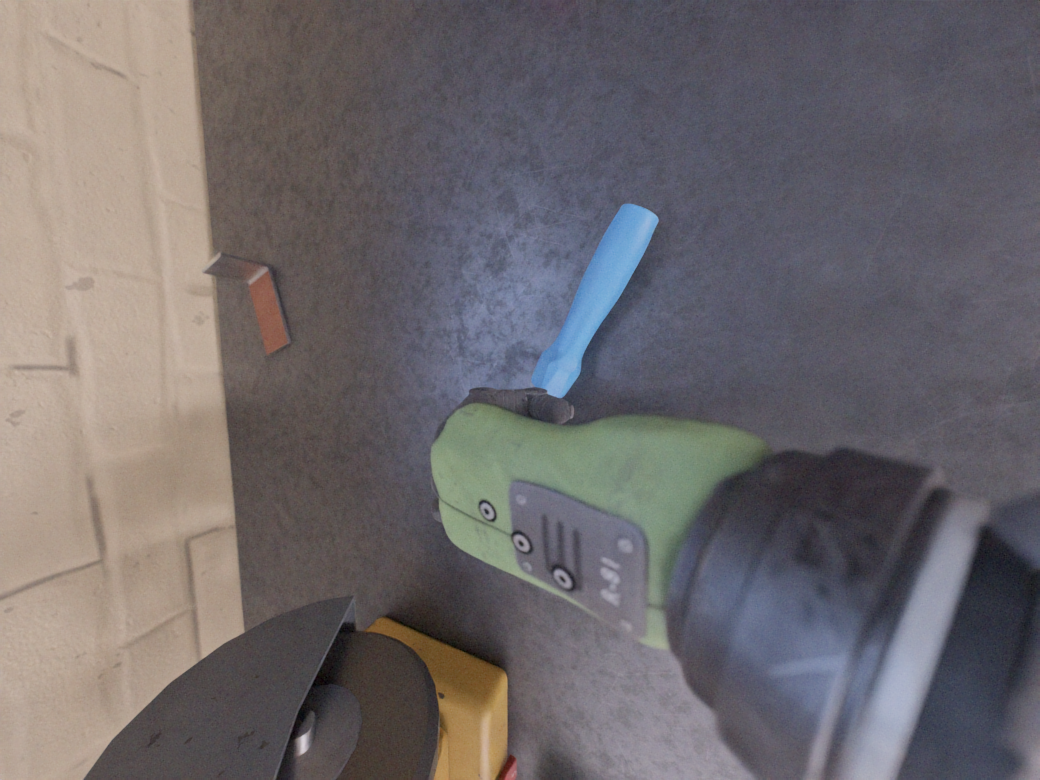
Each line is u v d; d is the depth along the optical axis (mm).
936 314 146
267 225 344
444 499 123
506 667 262
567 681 240
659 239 190
